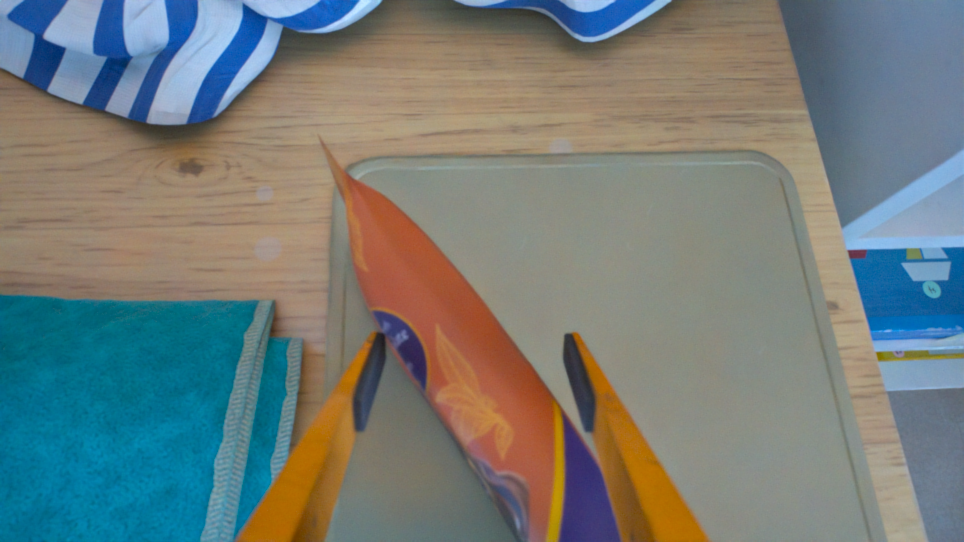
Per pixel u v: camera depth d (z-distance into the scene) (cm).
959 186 33.2
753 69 25.3
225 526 16.6
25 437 15.6
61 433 15.9
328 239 21.7
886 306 59.1
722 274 21.8
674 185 23.0
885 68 25.1
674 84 24.9
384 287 13.5
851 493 19.3
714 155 23.6
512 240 21.9
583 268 21.6
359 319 20.6
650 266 21.8
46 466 15.5
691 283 21.6
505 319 20.8
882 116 25.4
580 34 23.6
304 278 21.2
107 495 15.7
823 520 19.0
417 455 19.1
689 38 25.7
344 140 23.2
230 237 21.6
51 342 17.6
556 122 23.9
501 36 25.3
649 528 8.2
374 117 23.6
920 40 23.3
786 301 21.6
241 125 23.2
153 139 22.8
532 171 22.9
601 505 12.2
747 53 25.6
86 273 20.9
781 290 21.7
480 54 24.9
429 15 25.5
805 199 23.2
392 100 24.0
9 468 15.2
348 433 11.5
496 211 22.3
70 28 20.1
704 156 23.5
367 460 19.0
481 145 23.4
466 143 23.4
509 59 24.9
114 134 22.8
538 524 12.0
